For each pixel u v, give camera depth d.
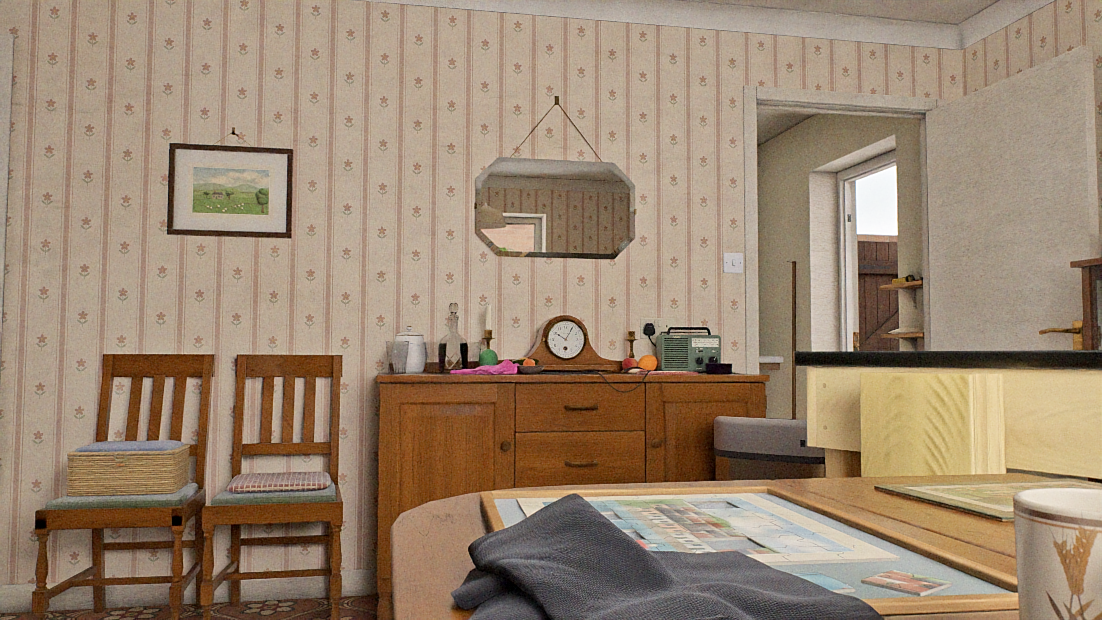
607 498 0.919
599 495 0.945
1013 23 3.542
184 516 2.651
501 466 2.895
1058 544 0.382
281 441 3.198
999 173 3.354
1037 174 3.167
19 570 3.004
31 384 3.045
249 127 3.239
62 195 3.099
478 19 3.434
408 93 3.363
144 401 3.114
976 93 3.487
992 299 3.380
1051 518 0.385
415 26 3.383
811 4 3.563
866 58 3.763
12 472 3.017
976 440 1.260
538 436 2.925
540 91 3.467
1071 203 3.014
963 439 1.262
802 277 5.305
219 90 3.226
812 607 0.502
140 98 3.170
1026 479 1.139
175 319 3.150
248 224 3.209
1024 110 3.234
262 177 3.227
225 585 3.118
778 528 0.759
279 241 3.237
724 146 3.609
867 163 4.949
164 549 3.099
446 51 3.402
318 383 3.235
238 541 3.042
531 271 3.418
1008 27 3.570
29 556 3.013
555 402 2.943
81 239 3.103
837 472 1.587
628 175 3.520
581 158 3.485
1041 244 3.143
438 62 3.393
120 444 2.740
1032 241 3.185
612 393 2.984
